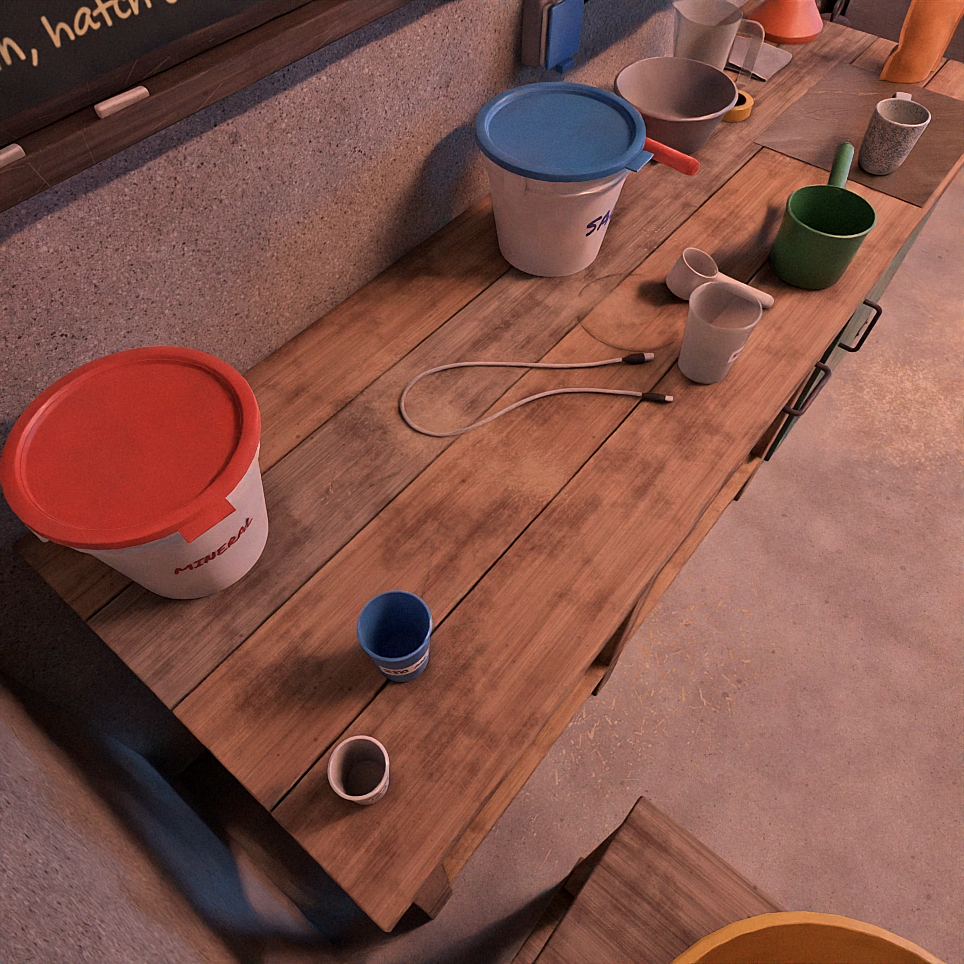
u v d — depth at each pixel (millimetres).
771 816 1454
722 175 1266
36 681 1008
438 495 883
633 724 1557
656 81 1347
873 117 1210
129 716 1237
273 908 1143
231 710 734
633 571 824
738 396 974
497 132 998
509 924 1347
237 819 1449
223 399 721
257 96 789
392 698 740
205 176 791
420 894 943
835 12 1862
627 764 1510
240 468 662
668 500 879
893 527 1840
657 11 1373
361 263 1080
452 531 854
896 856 1413
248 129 803
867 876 1393
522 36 1089
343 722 727
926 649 1654
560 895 1115
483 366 1005
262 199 870
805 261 1055
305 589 811
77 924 482
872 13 1979
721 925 653
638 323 1055
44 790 669
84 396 723
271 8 730
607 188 973
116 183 716
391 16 876
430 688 746
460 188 1177
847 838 1431
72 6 590
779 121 1363
